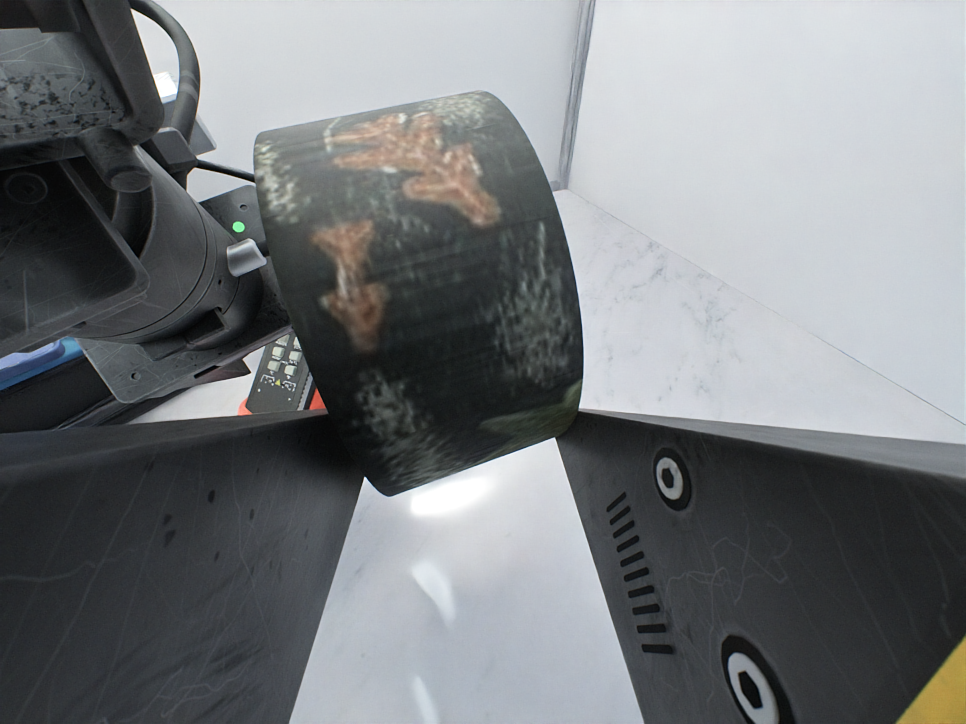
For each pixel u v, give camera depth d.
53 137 0.062
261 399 0.302
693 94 0.447
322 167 0.063
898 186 0.299
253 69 0.499
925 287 0.299
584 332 0.411
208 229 0.117
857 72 0.304
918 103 0.277
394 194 0.061
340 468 0.073
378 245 0.060
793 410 0.317
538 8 0.556
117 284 0.073
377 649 0.209
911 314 0.311
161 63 0.467
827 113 0.330
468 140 0.067
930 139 0.276
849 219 0.334
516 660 0.202
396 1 0.500
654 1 0.464
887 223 0.310
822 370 0.350
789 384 0.339
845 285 0.350
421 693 0.194
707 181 0.458
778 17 0.346
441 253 0.061
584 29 0.578
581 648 0.204
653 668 0.050
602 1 0.546
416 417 0.068
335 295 0.058
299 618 0.055
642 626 0.053
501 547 0.246
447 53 0.557
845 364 0.354
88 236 0.072
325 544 0.065
